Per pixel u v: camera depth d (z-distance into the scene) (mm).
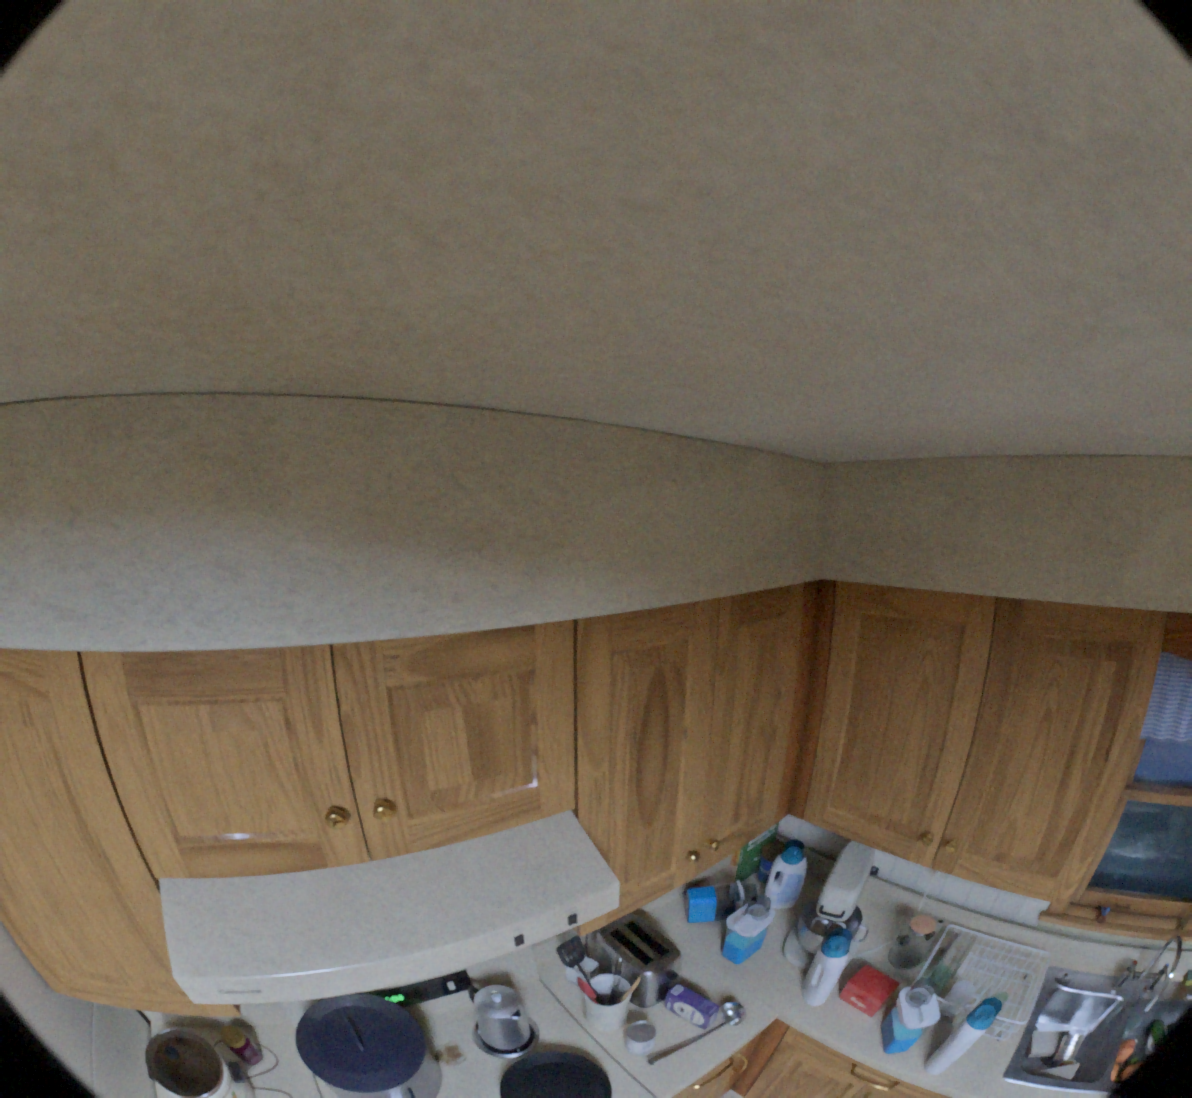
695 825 985
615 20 82
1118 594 550
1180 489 416
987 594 819
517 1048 707
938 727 914
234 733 463
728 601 994
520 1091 554
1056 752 641
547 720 745
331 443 521
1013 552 768
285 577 493
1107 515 576
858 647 1127
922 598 977
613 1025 793
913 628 997
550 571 711
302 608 506
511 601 675
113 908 271
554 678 751
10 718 230
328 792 535
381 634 566
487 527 650
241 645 457
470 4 71
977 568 842
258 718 488
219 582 442
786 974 944
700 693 958
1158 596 463
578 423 730
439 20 75
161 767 393
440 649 640
